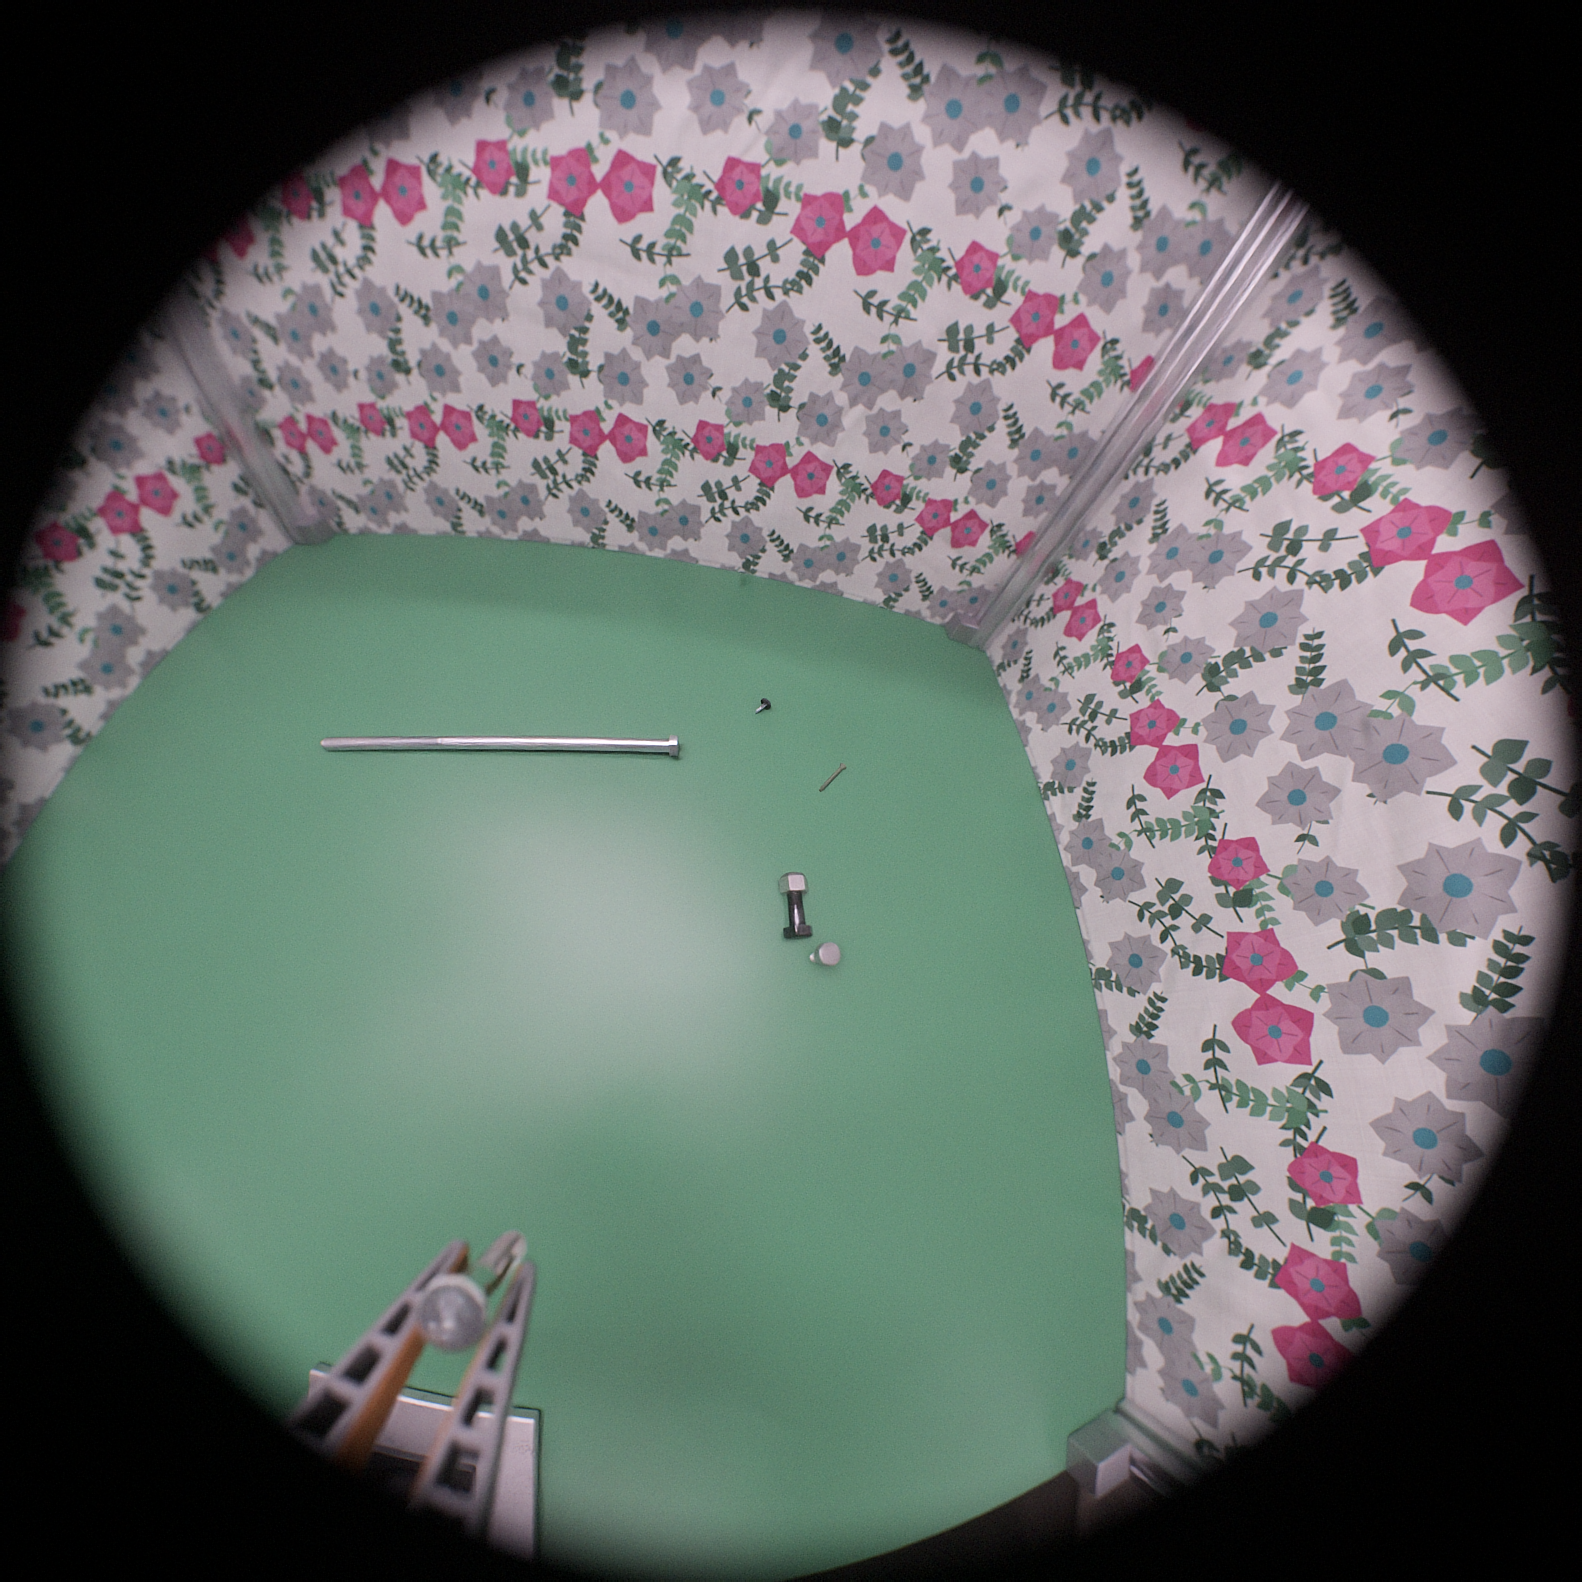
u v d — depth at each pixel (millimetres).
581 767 317
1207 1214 160
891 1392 138
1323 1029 138
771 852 321
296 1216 113
